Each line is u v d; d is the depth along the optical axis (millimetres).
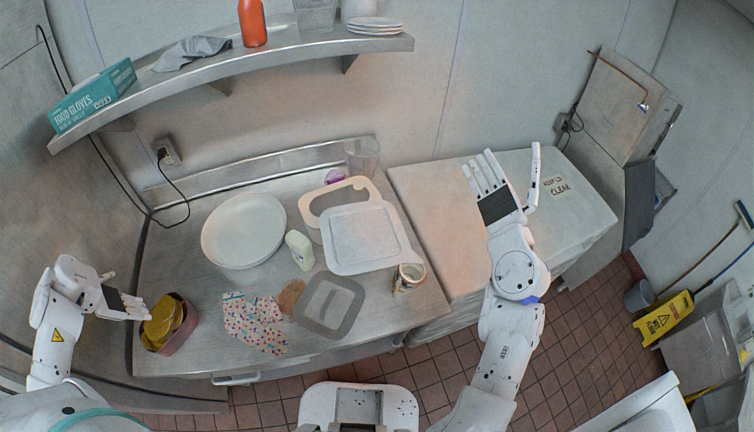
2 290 148
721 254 673
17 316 176
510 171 1107
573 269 1424
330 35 479
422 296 717
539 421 1084
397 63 807
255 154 931
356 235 621
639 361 1162
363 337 646
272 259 781
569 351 1341
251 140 879
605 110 944
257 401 1209
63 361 178
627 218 972
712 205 754
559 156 1224
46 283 200
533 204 394
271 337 631
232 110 763
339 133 980
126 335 564
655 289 1389
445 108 1013
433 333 1201
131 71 403
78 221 457
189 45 435
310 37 473
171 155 750
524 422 1098
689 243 1016
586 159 1175
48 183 337
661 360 1097
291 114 854
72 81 396
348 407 1057
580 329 1428
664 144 1138
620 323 1400
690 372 678
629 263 1706
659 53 860
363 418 1025
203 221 865
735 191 504
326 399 952
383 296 718
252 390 1247
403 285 685
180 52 457
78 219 458
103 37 372
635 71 671
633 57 904
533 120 1203
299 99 818
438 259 825
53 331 182
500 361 315
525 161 1164
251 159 915
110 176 636
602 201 1021
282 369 1123
